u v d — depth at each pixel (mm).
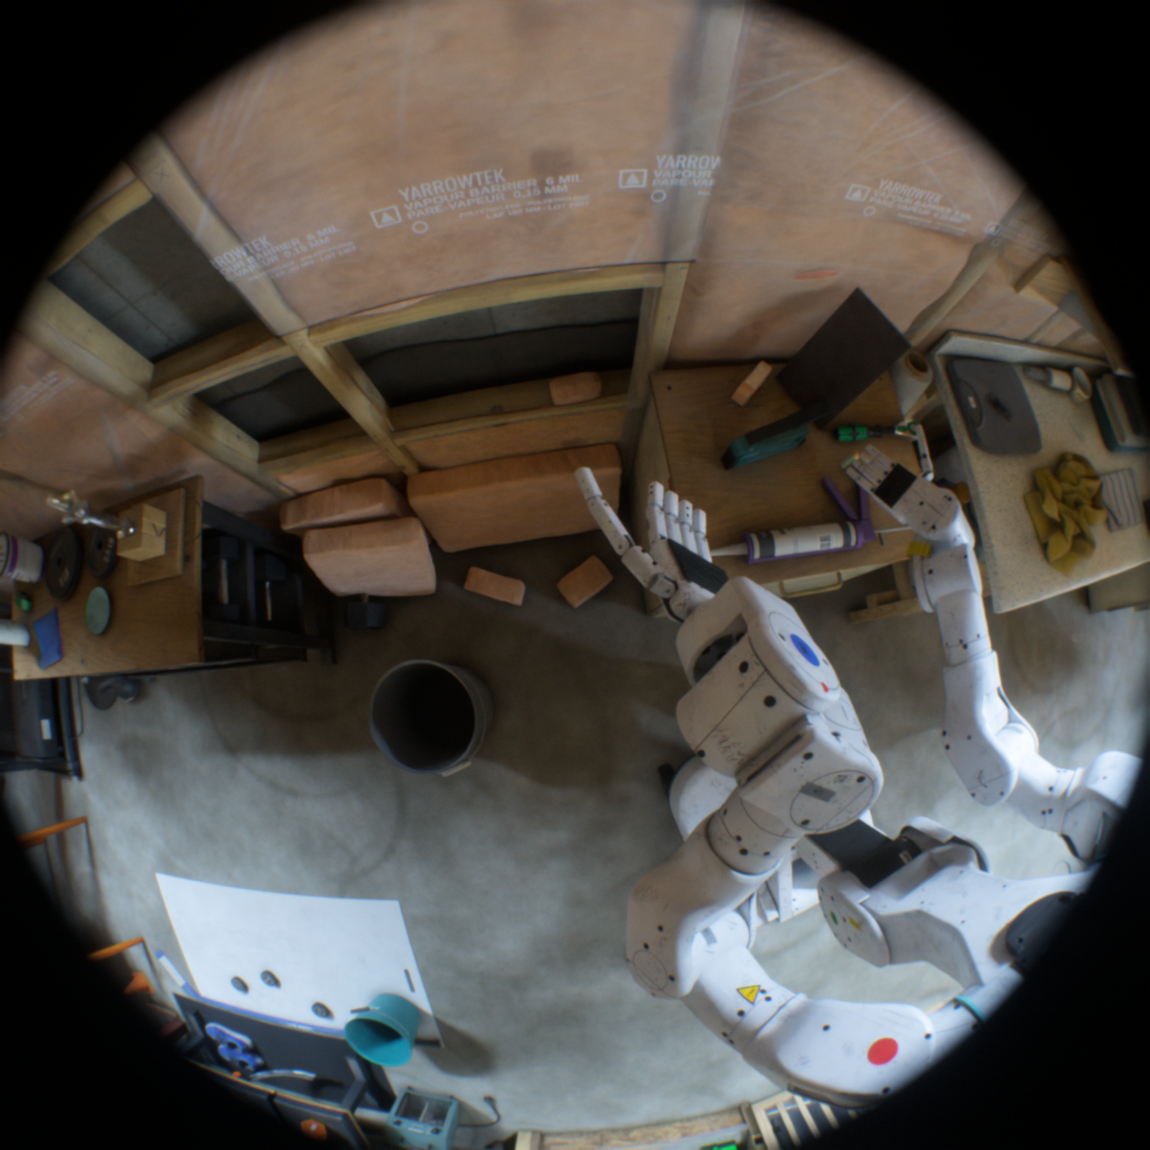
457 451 1351
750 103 416
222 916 1613
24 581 1045
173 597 1011
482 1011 1548
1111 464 907
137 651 996
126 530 898
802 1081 276
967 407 912
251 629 1250
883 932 533
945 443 1669
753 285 780
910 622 1707
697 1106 1420
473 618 1766
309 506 1398
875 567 1161
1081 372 898
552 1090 1468
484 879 1636
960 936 382
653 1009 1529
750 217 629
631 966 473
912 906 514
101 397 698
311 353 799
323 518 1392
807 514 967
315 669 1759
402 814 1677
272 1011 1536
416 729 1662
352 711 1734
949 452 1387
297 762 1712
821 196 552
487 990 1564
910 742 1642
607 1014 1533
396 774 1698
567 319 1039
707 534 968
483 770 1693
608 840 1645
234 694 1754
